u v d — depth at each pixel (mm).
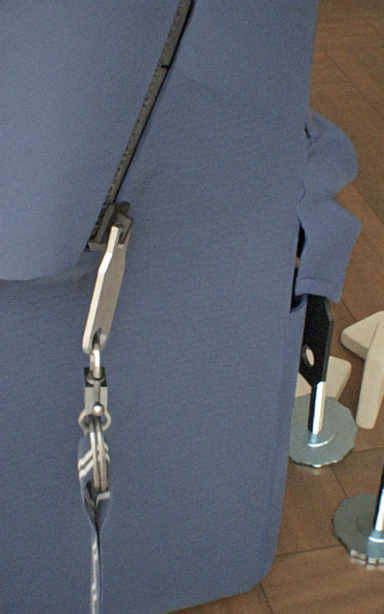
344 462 540
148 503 409
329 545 499
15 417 363
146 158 317
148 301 362
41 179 299
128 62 294
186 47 305
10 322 344
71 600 419
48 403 366
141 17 290
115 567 420
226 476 416
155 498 409
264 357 391
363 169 752
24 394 360
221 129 328
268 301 379
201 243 358
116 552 416
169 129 318
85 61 288
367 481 531
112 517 406
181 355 379
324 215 369
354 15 945
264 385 398
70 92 290
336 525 504
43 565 403
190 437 400
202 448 404
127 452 392
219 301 372
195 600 449
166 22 295
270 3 312
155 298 362
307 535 503
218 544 434
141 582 430
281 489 441
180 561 432
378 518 501
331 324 400
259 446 413
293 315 389
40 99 289
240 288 372
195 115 320
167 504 413
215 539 432
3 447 367
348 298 640
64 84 289
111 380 373
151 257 355
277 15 315
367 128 795
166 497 411
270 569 488
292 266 374
